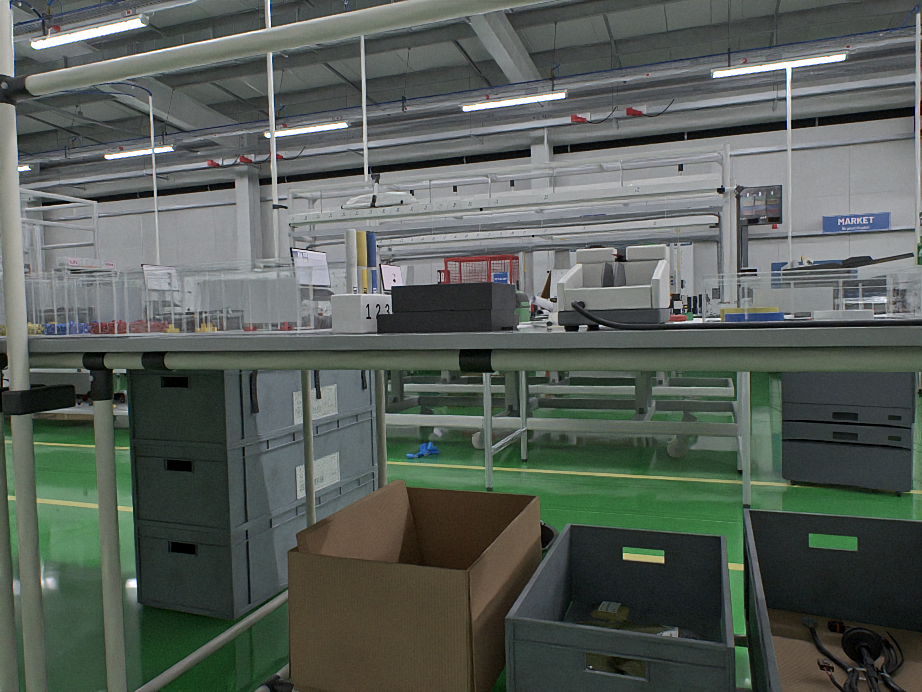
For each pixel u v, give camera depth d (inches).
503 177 211.29
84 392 282.12
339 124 404.35
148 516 88.48
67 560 107.77
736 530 113.79
